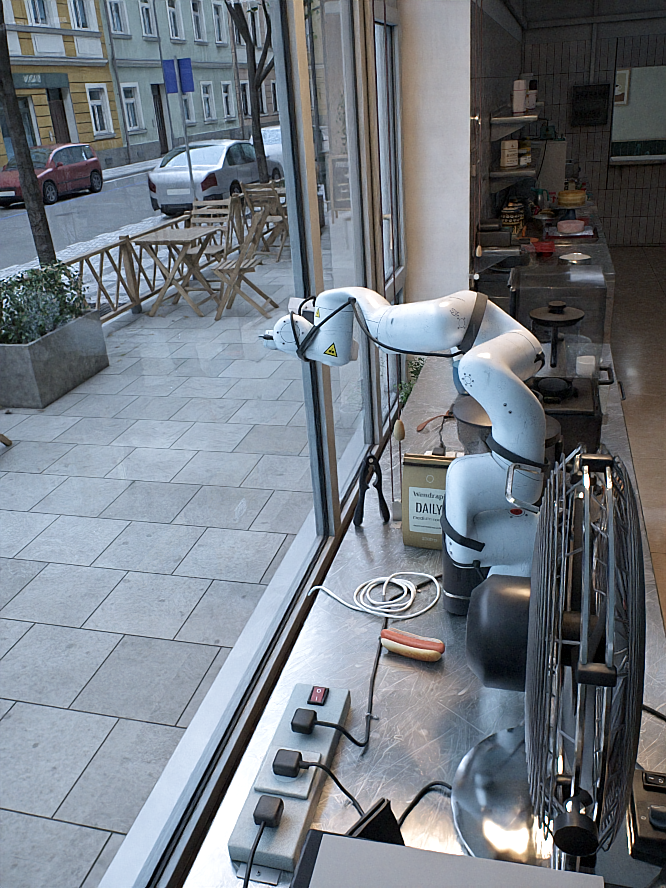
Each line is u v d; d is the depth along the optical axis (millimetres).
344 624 1553
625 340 5704
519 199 5182
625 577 1042
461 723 1292
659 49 7846
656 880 1016
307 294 2352
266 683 2077
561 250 4462
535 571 902
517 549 1272
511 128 4517
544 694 791
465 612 1534
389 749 1251
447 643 1479
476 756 1203
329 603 1620
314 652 1481
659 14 7689
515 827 1079
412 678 1398
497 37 4719
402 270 3595
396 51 3276
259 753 1262
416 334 1263
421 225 3674
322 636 1523
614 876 1004
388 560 1752
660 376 4993
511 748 1208
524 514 1289
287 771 1151
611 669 738
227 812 1161
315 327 1362
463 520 1244
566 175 7130
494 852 1049
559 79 8193
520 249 3806
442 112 3441
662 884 1011
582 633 754
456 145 3484
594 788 1061
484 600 973
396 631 1475
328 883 660
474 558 1275
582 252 4374
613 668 739
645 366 5179
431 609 1578
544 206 5771
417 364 3857
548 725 782
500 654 944
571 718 1054
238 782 1211
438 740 1261
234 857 1081
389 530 1870
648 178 8371
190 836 1646
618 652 1074
